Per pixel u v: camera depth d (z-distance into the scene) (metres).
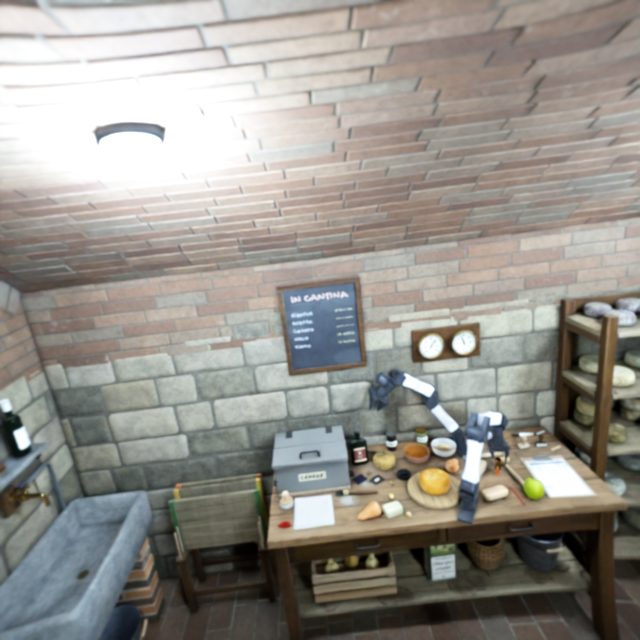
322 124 1.256
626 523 2.627
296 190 1.675
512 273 2.353
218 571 2.875
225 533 2.543
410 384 2.363
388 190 1.768
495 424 2.138
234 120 1.184
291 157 1.434
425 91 1.154
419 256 2.308
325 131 1.303
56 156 1.274
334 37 0.871
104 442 2.569
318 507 2.159
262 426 2.575
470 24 0.888
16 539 2.100
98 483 2.646
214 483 2.610
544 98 1.273
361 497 2.200
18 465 2.007
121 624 2.456
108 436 2.556
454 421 2.503
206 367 2.452
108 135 1.124
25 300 2.304
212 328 2.387
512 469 2.279
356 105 1.175
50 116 1.058
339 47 0.909
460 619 2.394
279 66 0.952
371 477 2.342
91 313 2.337
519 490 2.124
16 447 2.052
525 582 2.315
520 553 2.446
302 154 1.423
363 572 2.274
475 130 1.415
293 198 1.740
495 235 2.293
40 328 2.354
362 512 2.051
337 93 1.103
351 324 2.398
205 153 1.347
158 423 2.544
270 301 2.351
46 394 2.420
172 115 1.114
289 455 2.257
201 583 2.815
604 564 2.137
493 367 2.517
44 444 2.172
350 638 2.360
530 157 1.664
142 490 2.673
